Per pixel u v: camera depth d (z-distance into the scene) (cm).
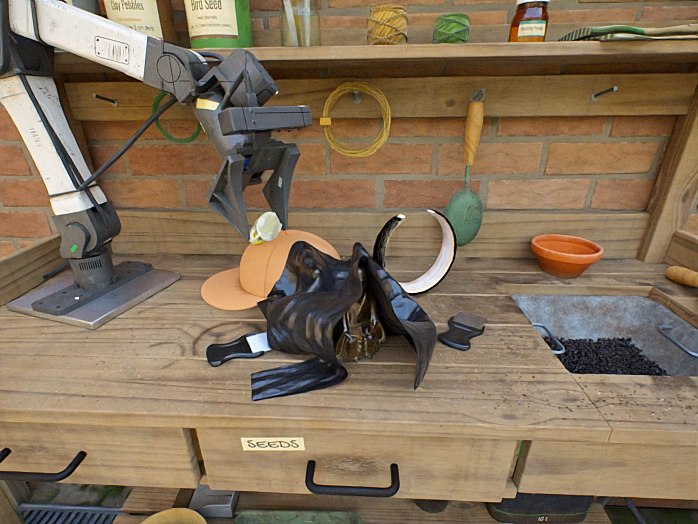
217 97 52.5
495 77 68.4
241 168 48.0
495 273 75.6
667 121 73.2
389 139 77.7
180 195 85.2
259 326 58.5
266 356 51.7
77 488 128.4
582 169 77.8
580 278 73.1
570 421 40.6
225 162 46.7
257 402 43.7
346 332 48.7
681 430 39.4
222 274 74.3
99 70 69.4
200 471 49.8
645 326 67.6
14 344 54.9
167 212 83.1
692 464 44.8
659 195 75.5
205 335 56.5
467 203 73.3
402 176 80.7
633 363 63.4
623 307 69.5
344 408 42.7
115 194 85.8
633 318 69.4
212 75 50.3
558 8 66.8
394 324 48.2
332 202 83.8
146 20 58.0
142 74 50.2
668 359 61.7
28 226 90.3
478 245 82.3
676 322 62.4
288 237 65.9
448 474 44.9
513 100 69.8
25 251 69.5
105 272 66.1
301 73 73.3
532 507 91.5
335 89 67.0
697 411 41.7
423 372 43.7
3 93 52.6
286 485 47.4
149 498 102.4
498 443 42.3
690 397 43.7
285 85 70.8
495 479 44.9
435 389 45.3
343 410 42.4
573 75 67.6
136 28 57.9
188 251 86.8
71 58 58.0
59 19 48.9
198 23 57.3
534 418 41.1
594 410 42.0
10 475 43.8
